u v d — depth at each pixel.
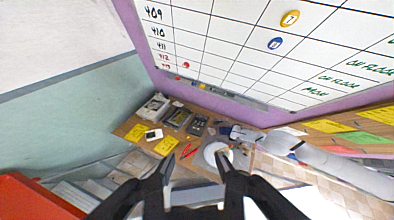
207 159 0.487
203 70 0.413
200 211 0.055
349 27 0.183
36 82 0.282
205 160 0.528
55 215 0.287
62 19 0.260
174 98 0.776
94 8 0.296
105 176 0.906
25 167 0.370
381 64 0.208
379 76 0.225
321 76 0.269
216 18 0.245
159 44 0.381
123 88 0.539
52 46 0.271
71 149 0.483
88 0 0.278
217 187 0.812
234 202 0.055
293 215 0.051
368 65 0.217
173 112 0.623
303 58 0.249
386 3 0.151
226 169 0.090
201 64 0.389
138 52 0.486
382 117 0.294
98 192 0.623
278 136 0.282
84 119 0.455
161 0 0.256
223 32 0.266
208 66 0.385
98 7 0.301
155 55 0.443
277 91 0.365
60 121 0.382
